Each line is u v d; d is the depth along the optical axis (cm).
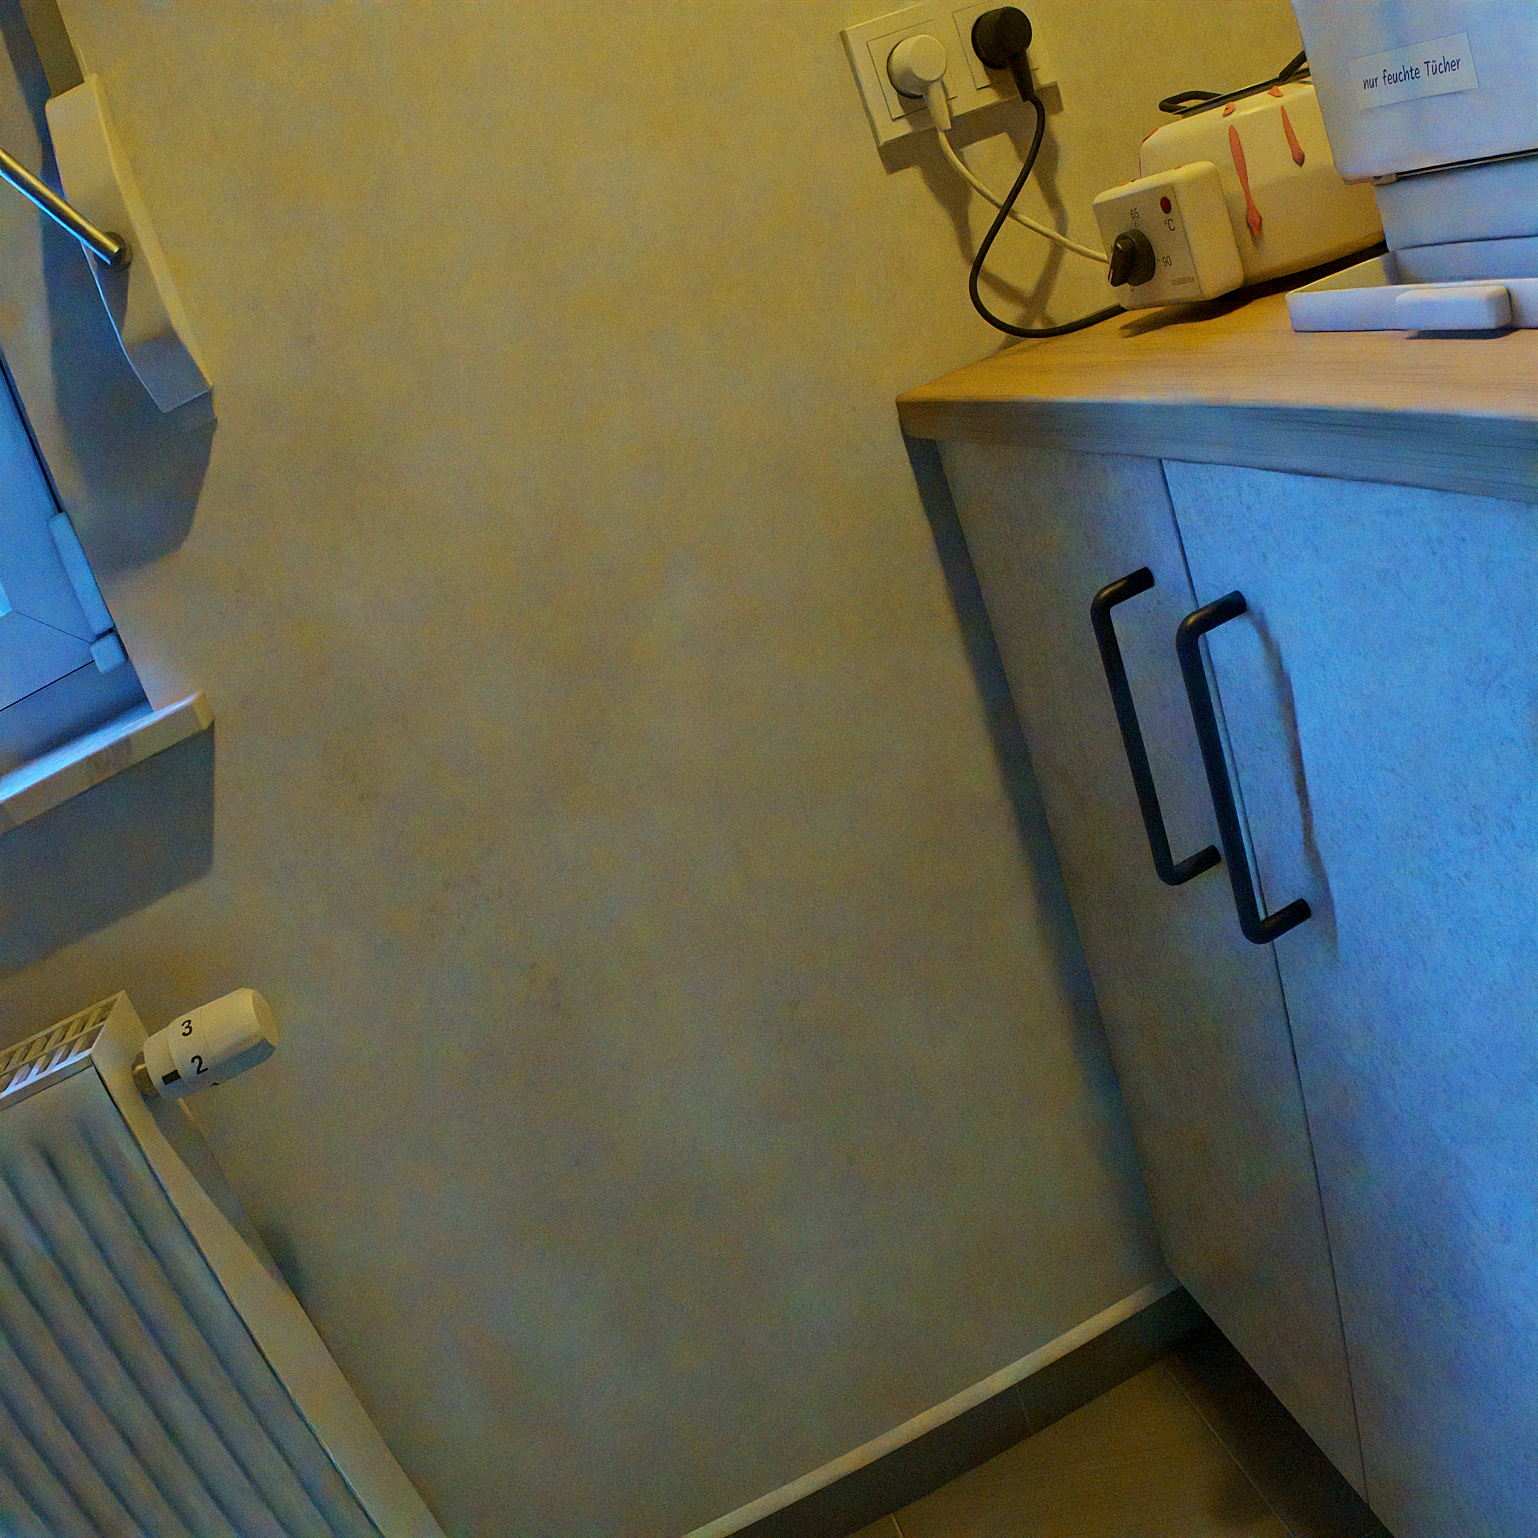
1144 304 77.8
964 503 93.0
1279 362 55.0
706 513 93.3
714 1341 108.9
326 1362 95.3
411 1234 100.1
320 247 83.0
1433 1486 73.4
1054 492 77.2
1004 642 96.4
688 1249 106.2
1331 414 46.0
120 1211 80.7
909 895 103.8
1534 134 46.1
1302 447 48.7
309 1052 94.9
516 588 91.3
